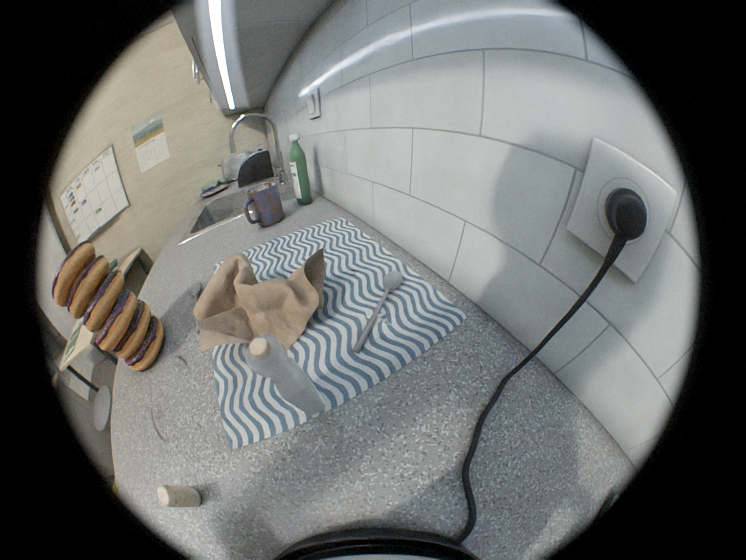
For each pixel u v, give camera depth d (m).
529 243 0.150
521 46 0.050
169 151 0.782
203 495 0.061
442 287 0.272
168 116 0.608
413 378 0.178
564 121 0.068
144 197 0.808
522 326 0.184
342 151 0.382
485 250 0.202
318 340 0.214
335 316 0.240
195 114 0.753
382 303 0.242
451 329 0.217
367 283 0.282
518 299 0.181
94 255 0.084
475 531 0.050
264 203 0.407
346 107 0.296
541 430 0.108
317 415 0.150
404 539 0.051
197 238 0.452
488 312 0.227
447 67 0.120
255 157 0.853
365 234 0.387
